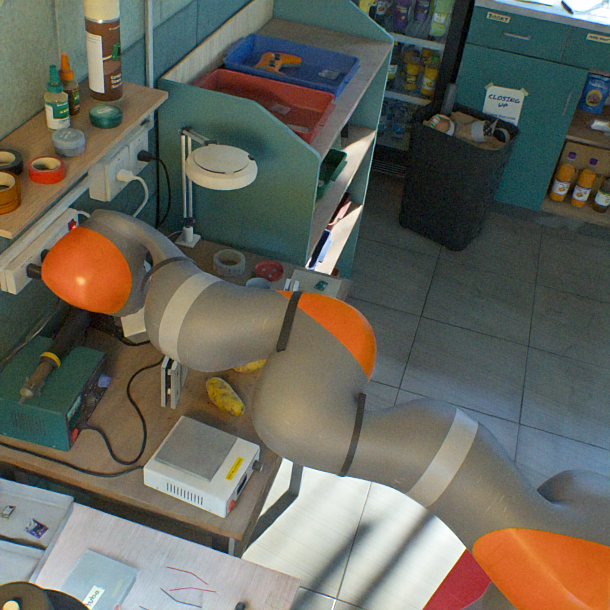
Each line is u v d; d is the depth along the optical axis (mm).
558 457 2448
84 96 1365
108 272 1149
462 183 3056
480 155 2946
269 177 1764
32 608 641
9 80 1199
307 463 1011
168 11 1679
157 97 1394
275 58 2036
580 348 2871
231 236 1896
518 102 3152
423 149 3086
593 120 3277
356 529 2160
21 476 1418
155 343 1113
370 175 3676
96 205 1599
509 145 3013
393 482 1013
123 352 1527
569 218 3452
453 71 3301
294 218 1810
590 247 3410
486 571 1001
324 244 2360
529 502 968
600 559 938
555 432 2530
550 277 3200
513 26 2986
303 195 1766
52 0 1255
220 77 1911
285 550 2084
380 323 2852
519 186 3365
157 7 1622
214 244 1837
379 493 2264
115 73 1328
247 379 1509
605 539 952
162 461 1256
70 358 1360
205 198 1851
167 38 1711
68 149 1194
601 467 2436
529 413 2583
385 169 3629
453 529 1017
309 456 997
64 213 1441
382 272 3095
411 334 2824
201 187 1836
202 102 1701
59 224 1412
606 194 3360
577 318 3008
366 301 2945
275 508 2183
